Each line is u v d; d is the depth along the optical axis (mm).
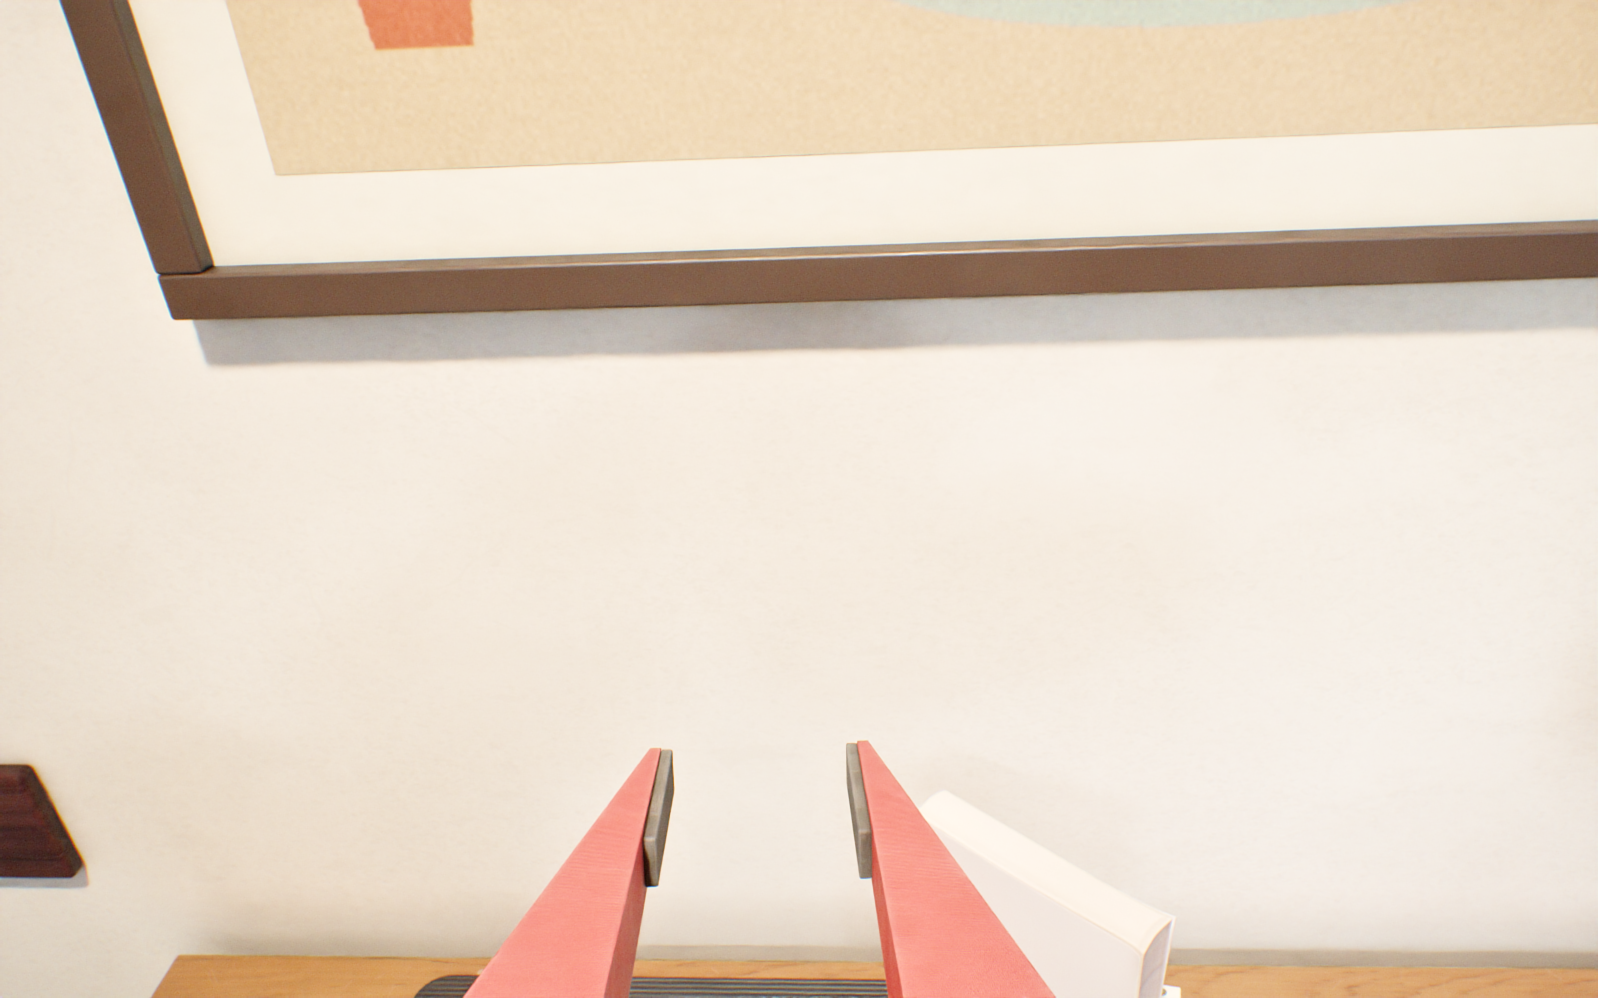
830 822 718
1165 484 587
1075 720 667
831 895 750
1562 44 465
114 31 480
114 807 745
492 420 589
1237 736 667
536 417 587
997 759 685
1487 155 488
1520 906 723
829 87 488
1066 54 476
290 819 741
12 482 624
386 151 511
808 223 518
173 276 534
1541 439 564
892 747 685
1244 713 658
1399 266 501
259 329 571
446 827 738
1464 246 496
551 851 744
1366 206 501
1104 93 483
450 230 528
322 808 735
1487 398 555
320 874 766
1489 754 664
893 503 601
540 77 492
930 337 554
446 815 732
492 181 516
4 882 787
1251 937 750
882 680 660
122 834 757
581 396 580
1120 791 693
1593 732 652
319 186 521
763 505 606
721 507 608
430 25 484
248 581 648
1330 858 711
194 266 530
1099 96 484
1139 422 571
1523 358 544
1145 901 738
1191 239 504
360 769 716
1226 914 740
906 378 566
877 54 480
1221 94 481
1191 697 654
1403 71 473
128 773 729
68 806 746
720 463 595
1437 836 698
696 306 553
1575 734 654
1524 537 592
